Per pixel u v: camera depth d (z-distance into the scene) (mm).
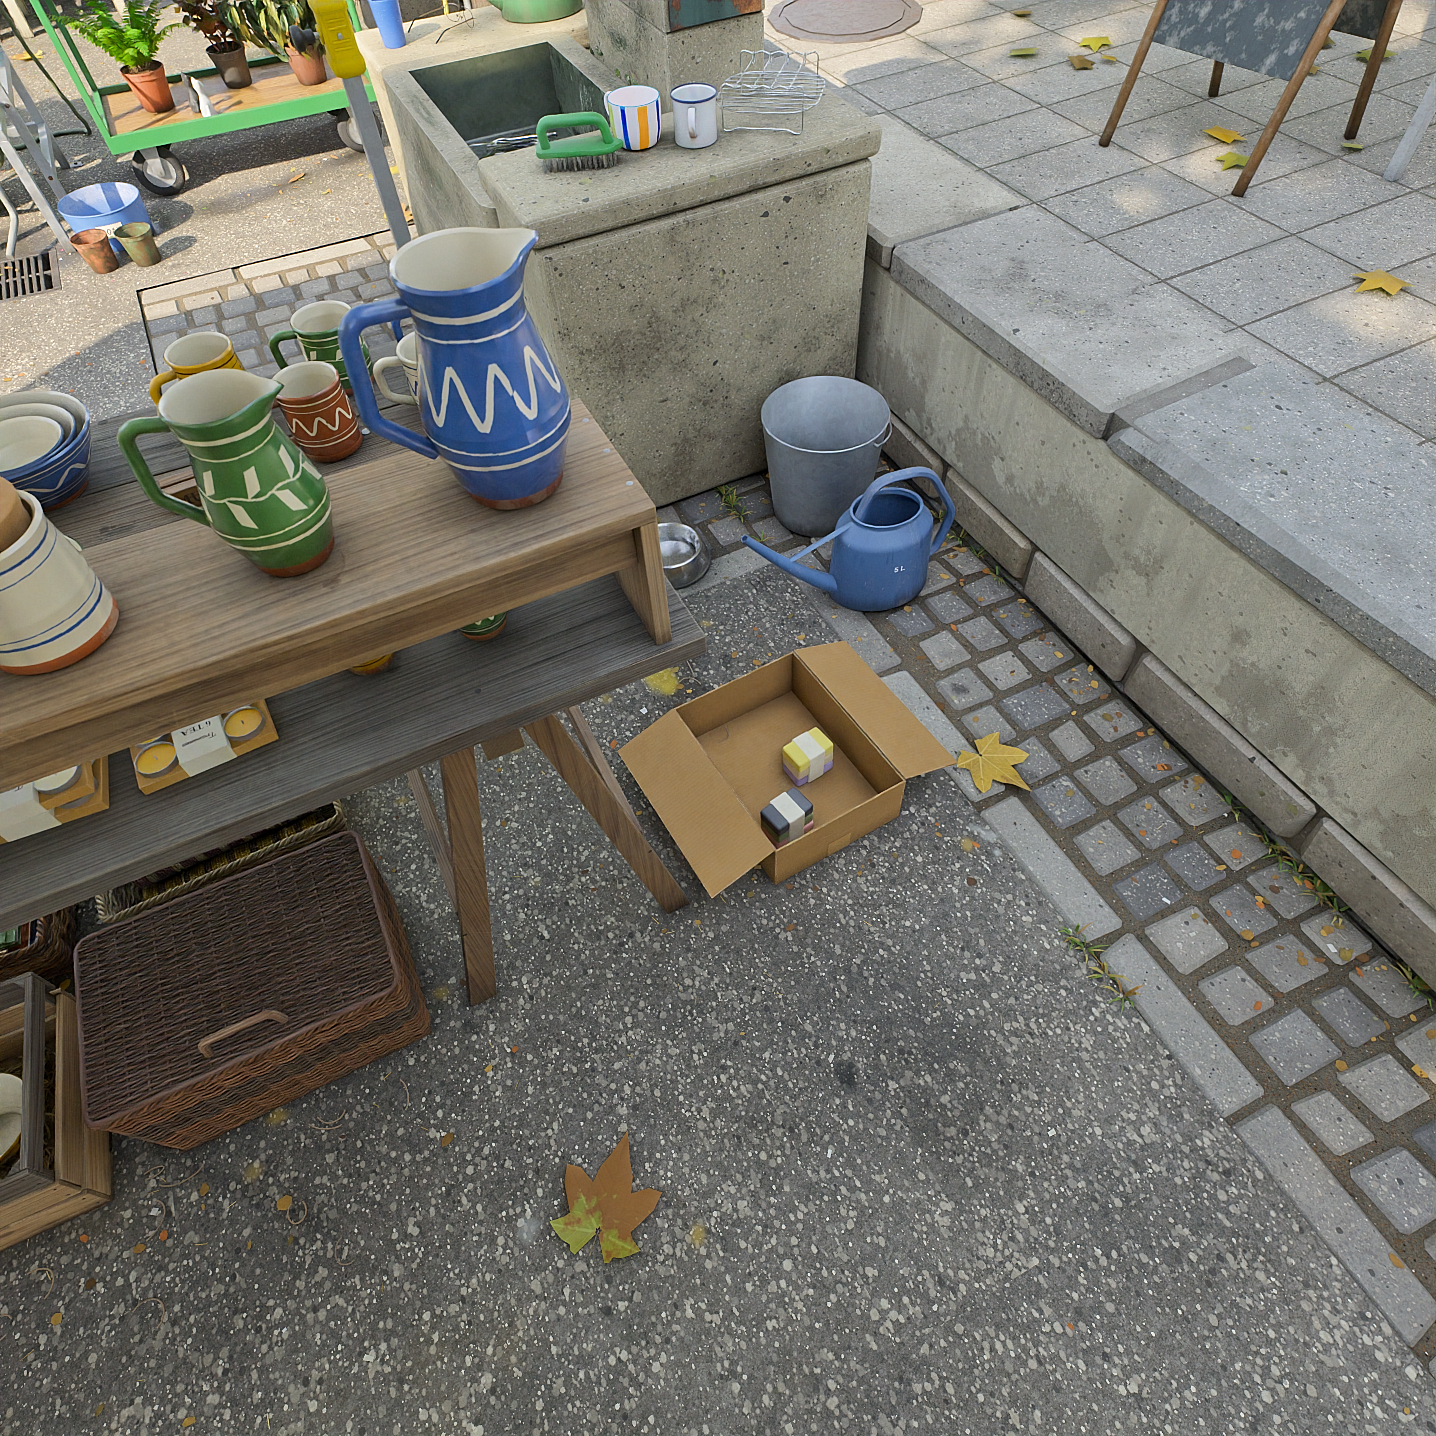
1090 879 1616
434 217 2459
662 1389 1203
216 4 3341
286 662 788
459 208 2110
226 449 681
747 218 1823
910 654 1947
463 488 846
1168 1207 1302
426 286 727
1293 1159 1333
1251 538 1432
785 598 2053
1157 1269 1259
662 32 2001
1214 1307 1232
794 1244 1293
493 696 928
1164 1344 1210
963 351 1899
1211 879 1599
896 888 1612
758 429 2214
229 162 3581
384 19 2408
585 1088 1432
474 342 696
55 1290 1308
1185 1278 1252
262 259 3110
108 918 1516
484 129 2530
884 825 1690
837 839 1625
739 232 1836
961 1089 1406
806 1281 1266
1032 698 1854
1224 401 1595
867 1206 1317
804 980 1520
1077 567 1831
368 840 1721
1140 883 1601
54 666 722
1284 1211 1294
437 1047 1481
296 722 920
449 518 822
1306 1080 1403
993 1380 1194
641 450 2103
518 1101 1425
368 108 1314
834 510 2095
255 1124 1425
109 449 1210
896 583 1959
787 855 1563
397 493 846
